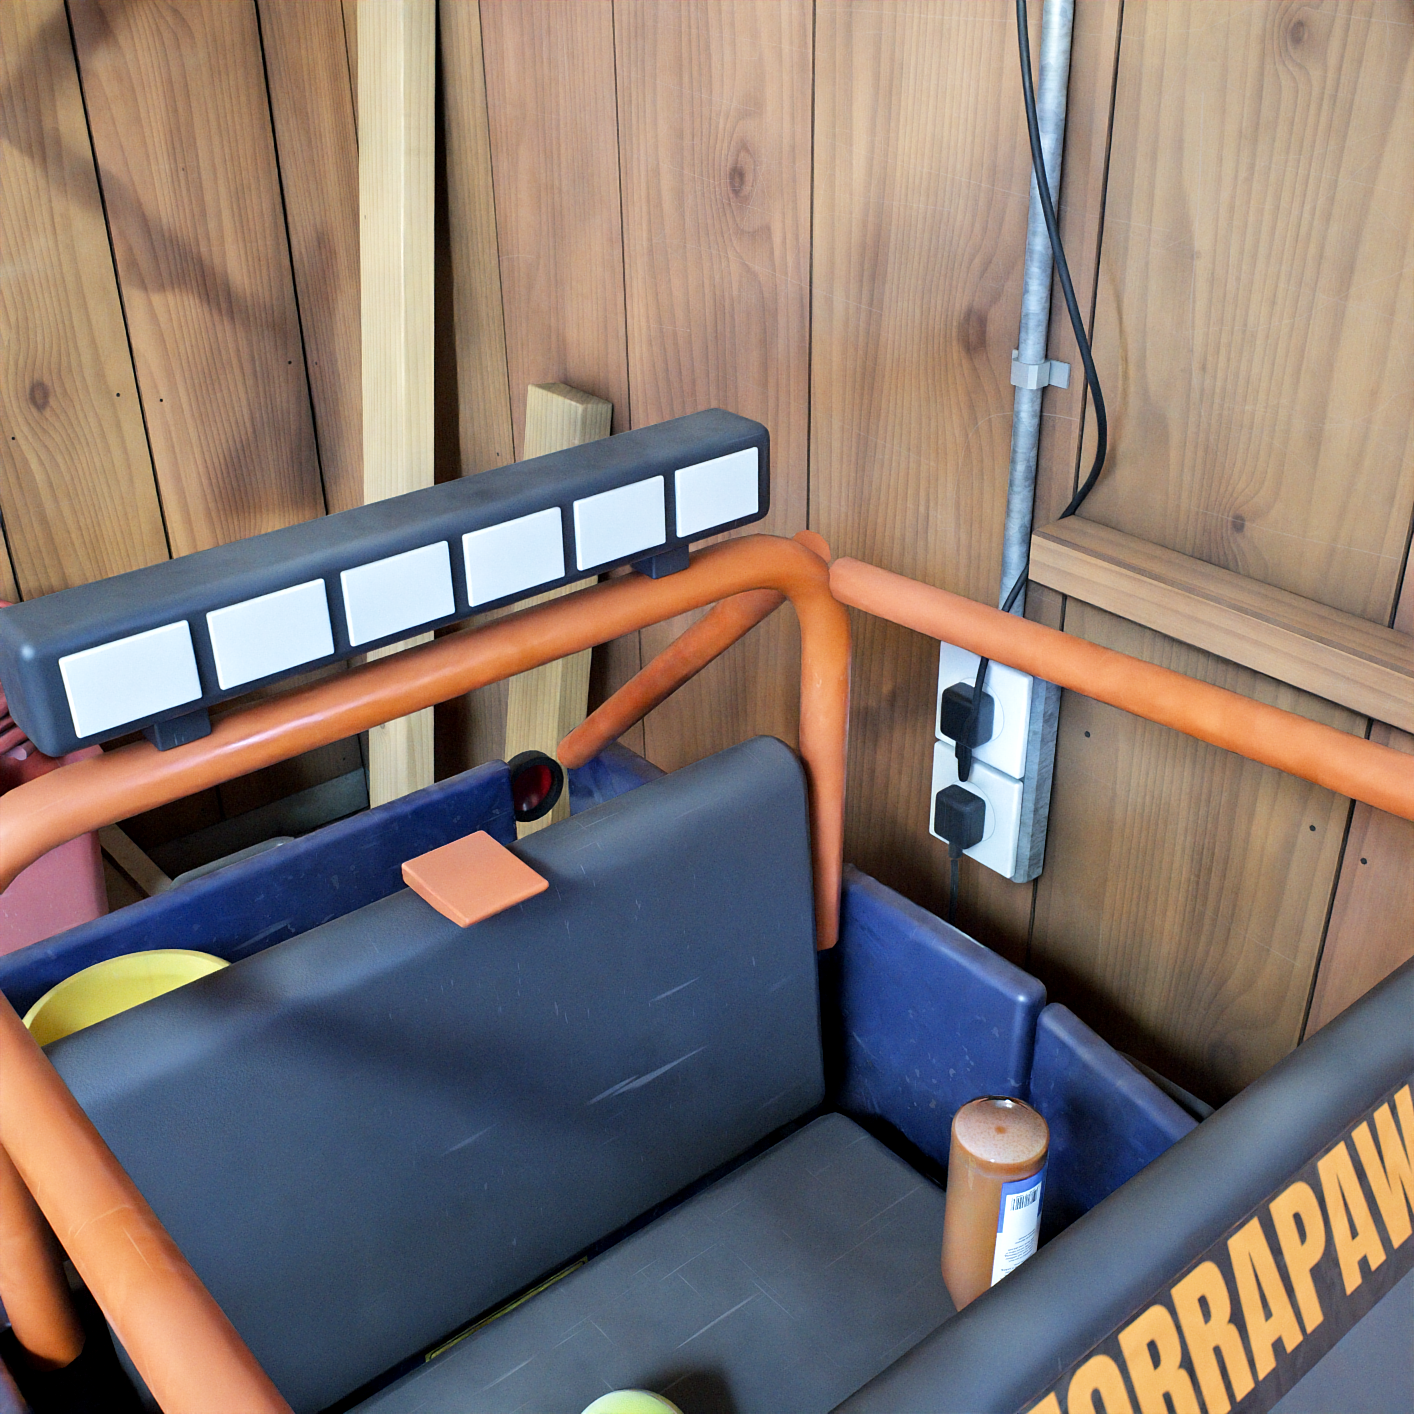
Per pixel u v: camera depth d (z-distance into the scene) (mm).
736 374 1298
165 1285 416
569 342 1478
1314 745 656
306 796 2201
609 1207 910
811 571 855
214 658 632
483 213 1524
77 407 1794
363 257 1593
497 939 800
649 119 1279
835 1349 837
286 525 2023
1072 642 754
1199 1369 432
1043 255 992
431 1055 793
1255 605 929
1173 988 1133
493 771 1192
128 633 604
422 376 1597
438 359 1688
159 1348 400
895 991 1003
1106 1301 400
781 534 1320
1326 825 982
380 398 1629
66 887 1445
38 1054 516
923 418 1145
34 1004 920
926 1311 858
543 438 1484
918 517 1183
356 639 670
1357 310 856
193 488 1922
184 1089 707
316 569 648
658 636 1521
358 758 2233
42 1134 474
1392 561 888
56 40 1635
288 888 1105
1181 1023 1137
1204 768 1045
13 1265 692
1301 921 1022
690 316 1321
